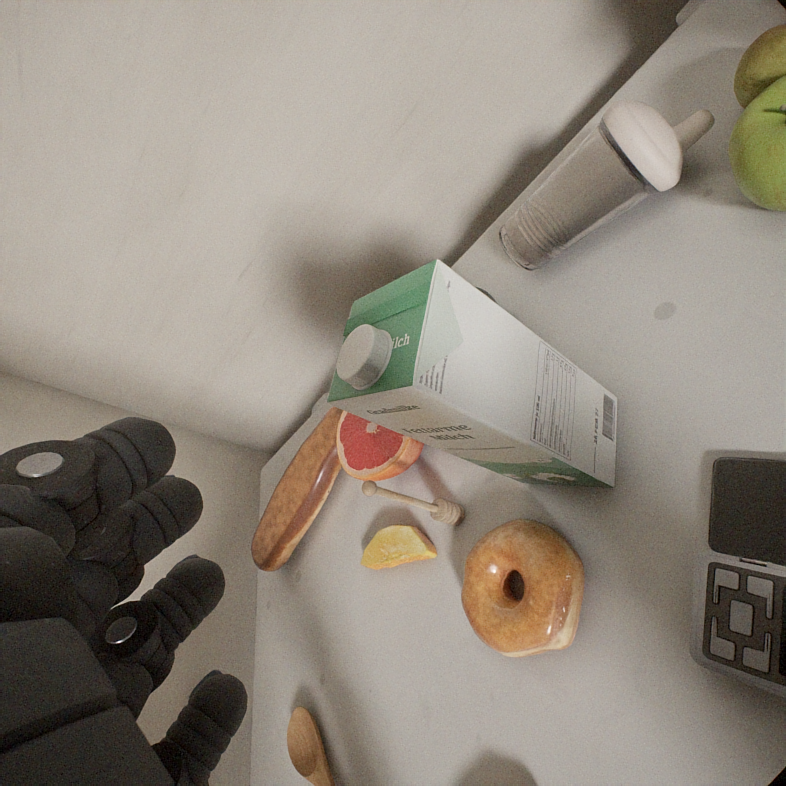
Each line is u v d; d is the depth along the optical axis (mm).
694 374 266
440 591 359
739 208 280
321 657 448
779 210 251
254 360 717
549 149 539
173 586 131
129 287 588
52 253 538
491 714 288
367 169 524
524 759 261
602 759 231
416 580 385
